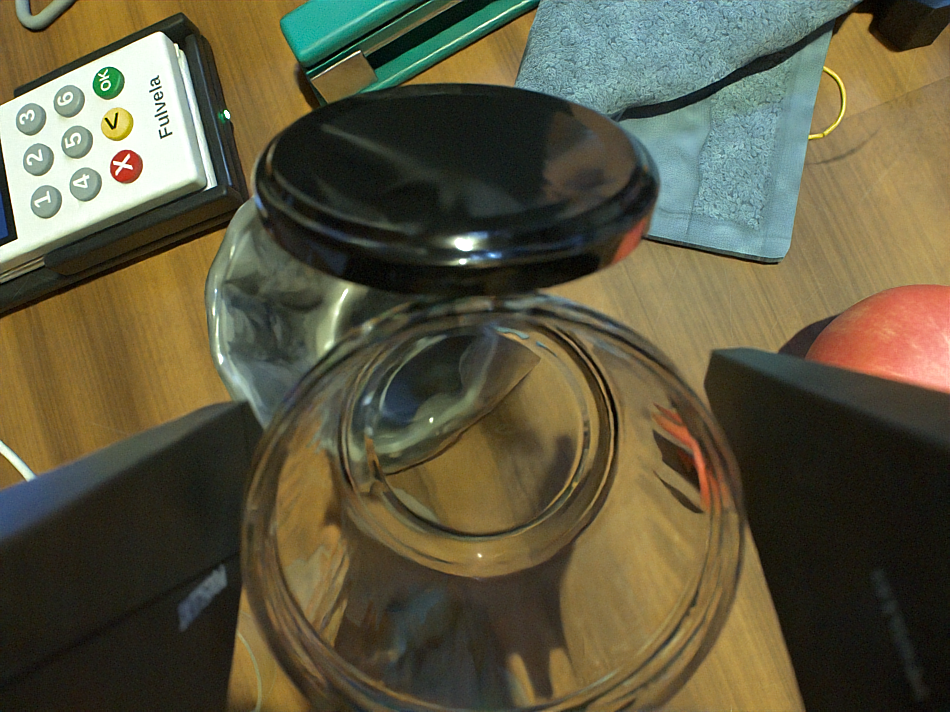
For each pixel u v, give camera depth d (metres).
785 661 0.266
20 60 0.353
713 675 0.270
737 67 0.269
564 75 0.279
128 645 0.080
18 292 0.323
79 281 0.333
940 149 0.275
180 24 0.306
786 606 0.099
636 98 0.276
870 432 0.071
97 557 0.076
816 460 0.085
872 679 0.075
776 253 0.275
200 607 0.100
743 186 0.282
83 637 0.071
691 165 0.286
